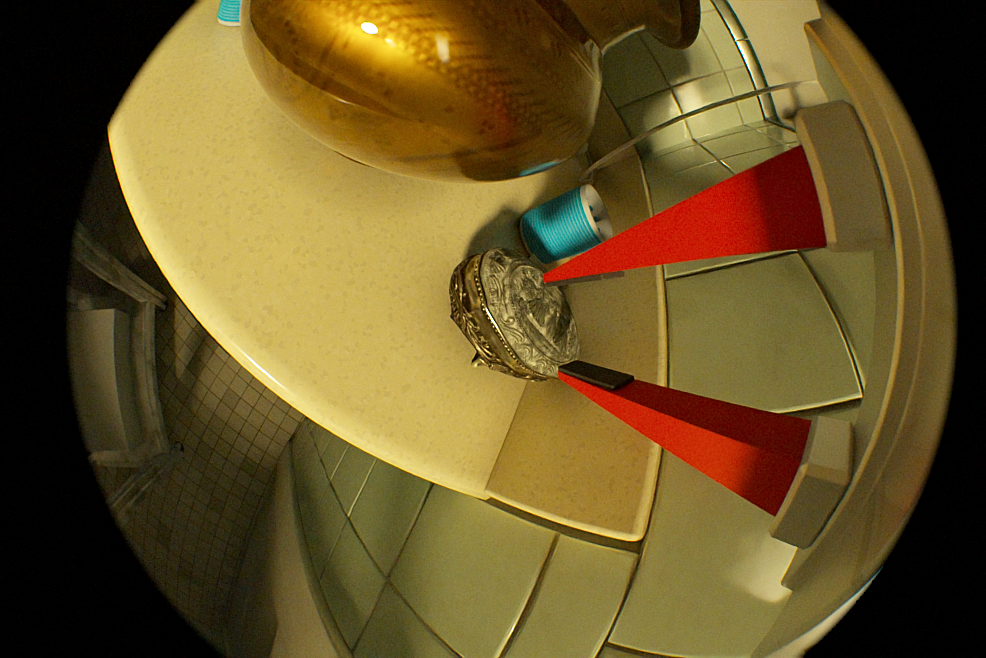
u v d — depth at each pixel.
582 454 0.111
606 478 0.095
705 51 0.180
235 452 0.401
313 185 0.082
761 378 0.083
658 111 0.306
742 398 0.085
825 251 0.079
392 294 0.109
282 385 0.067
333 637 0.061
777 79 0.140
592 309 0.180
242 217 0.058
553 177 0.264
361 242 0.100
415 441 0.104
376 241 0.105
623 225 0.233
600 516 0.083
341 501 0.209
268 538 0.259
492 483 0.127
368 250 0.102
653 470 0.086
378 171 0.108
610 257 0.063
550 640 0.051
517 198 0.199
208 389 0.381
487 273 0.100
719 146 0.242
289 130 0.070
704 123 0.281
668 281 0.164
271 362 0.065
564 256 0.191
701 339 0.120
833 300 0.066
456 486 0.117
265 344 0.065
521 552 0.096
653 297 0.150
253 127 0.055
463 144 0.053
